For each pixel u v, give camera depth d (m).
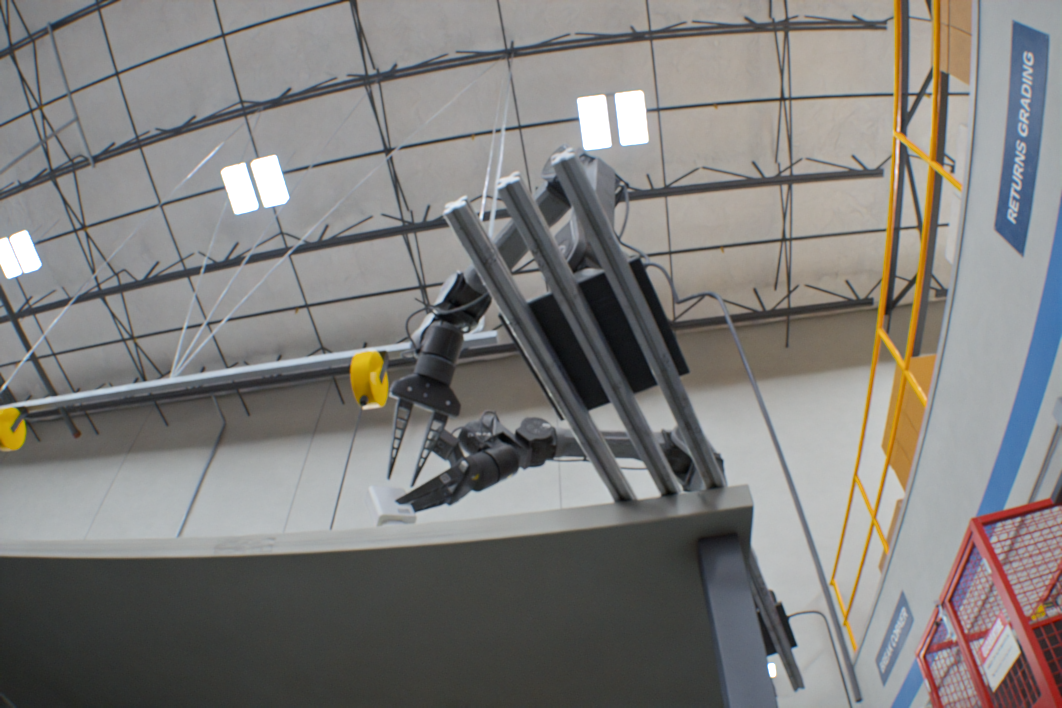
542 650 0.888
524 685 0.943
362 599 0.820
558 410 0.725
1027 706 2.510
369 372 2.952
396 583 0.800
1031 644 1.930
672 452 1.289
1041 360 2.886
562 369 0.687
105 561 0.794
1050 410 2.839
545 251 0.604
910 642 4.766
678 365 0.696
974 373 3.621
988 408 3.486
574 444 1.275
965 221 3.481
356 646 0.884
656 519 0.744
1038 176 2.671
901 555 4.955
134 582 0.817
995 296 3.276
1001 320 3.244
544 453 1.270
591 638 0.873
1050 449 2.827
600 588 0.810
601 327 0.669
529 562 0.779
